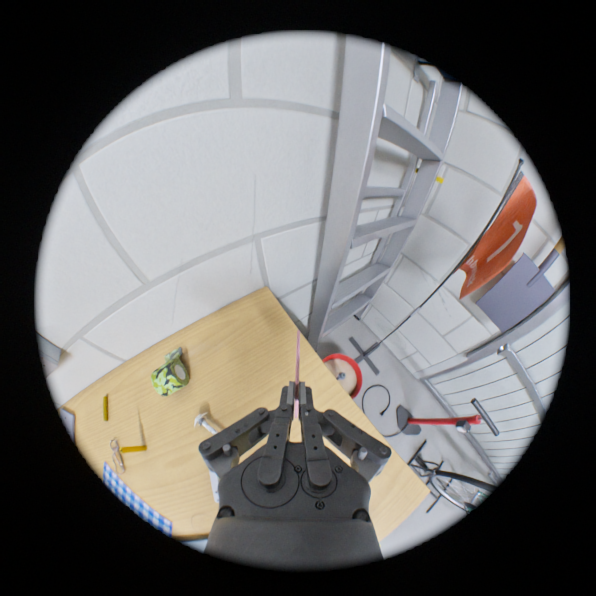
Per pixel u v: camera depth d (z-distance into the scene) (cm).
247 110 11.3
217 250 24.8
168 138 9.0
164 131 8.0
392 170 34.0
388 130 15.3
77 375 12.7
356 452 7.2
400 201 42.6
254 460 6.1
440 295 57.6
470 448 49.1
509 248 17.4
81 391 13.9
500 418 34.4
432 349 71.3
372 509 11.0
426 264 58.3
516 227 14.8
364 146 14.9
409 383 88.6
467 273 36.2
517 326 26.7
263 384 24.8
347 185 21.1
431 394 81.9
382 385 89.2
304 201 28.1
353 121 13.3
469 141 18.7
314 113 15.3
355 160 17.3
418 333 77.1
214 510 9.9
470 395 55.0
